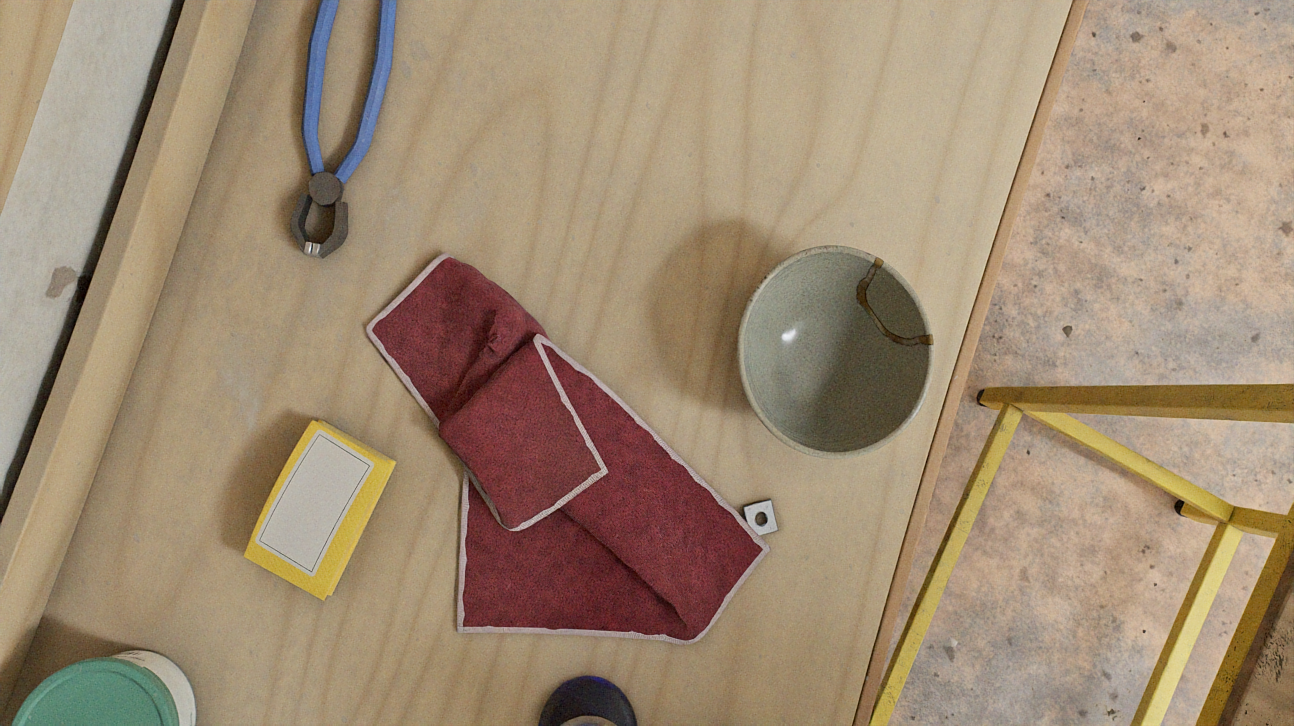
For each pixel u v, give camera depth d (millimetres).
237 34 757
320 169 757
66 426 693
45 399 713
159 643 754
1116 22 1668
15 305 645
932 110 782
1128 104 1663
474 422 732
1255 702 847
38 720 691
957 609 1626
